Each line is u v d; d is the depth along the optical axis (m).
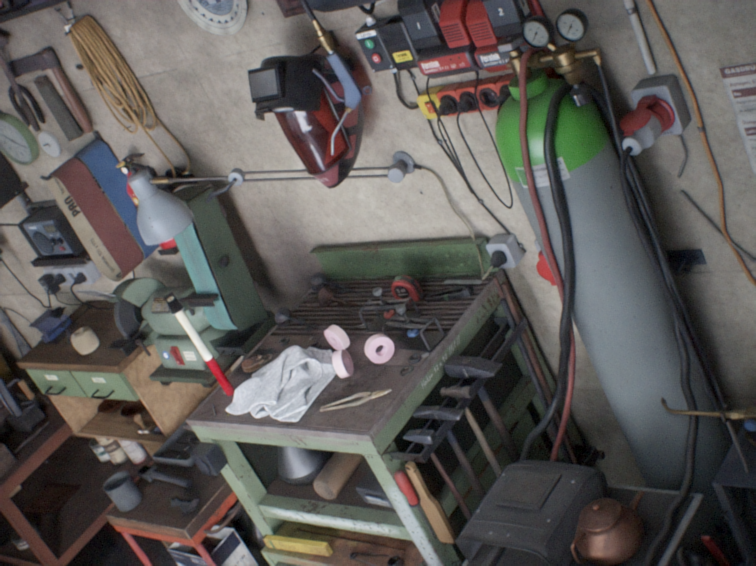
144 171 3.150
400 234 3.243
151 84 3.431
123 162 3.607
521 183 2.483
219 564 3.587
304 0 2.267
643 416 2.727
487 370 2.792
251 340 3.512
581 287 2.572
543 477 2.631
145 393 3.936
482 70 2.723
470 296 3.028
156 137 3.580
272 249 3.614
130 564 4.578
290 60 2.739
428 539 2.842
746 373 2.863
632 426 2.769
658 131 2.415
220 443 3.155
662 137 2.565
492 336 3.108
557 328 3.133
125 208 3.756
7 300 4.853
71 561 4.785
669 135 2.552
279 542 3.193
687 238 2.702
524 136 2.400
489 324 3.099
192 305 3.484
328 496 3.108
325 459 3.180
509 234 2.998
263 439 2.977
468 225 3.072
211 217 3.404
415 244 3.180
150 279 3.835
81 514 4.644
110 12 3.327
